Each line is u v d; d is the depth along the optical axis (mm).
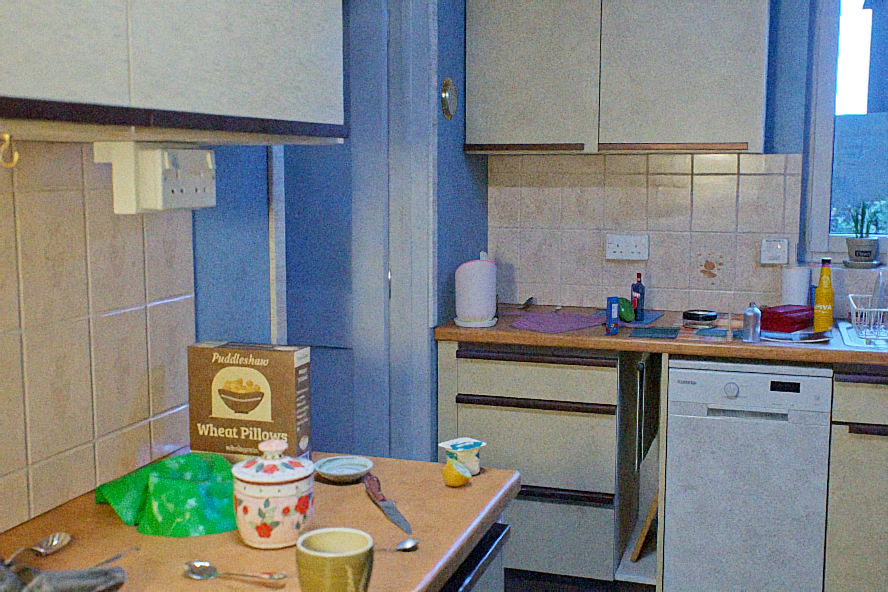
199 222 1906
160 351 1788
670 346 3006
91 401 1614
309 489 1394
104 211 1626
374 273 3152
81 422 1593
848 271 3407
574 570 3203
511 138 3394
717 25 3156
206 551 1374
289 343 3282
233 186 2018
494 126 3407
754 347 2934
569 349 3144
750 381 2956
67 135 1153
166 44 1241
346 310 3200
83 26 1095
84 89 1100
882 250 3541
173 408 1834
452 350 3241
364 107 3100
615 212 3619
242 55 1414
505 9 3350
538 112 3356
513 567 3264
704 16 3165
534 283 3739
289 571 1307
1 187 1411
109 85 1140
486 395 3238
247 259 2082
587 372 3116
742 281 3515
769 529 2993
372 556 1156
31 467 1491
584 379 3122
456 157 3378
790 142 3423
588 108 3305
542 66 3335
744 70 3147
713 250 3532
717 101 3182
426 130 3093
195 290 1902
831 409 2946
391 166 3141
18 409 1460
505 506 1641
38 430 1501
